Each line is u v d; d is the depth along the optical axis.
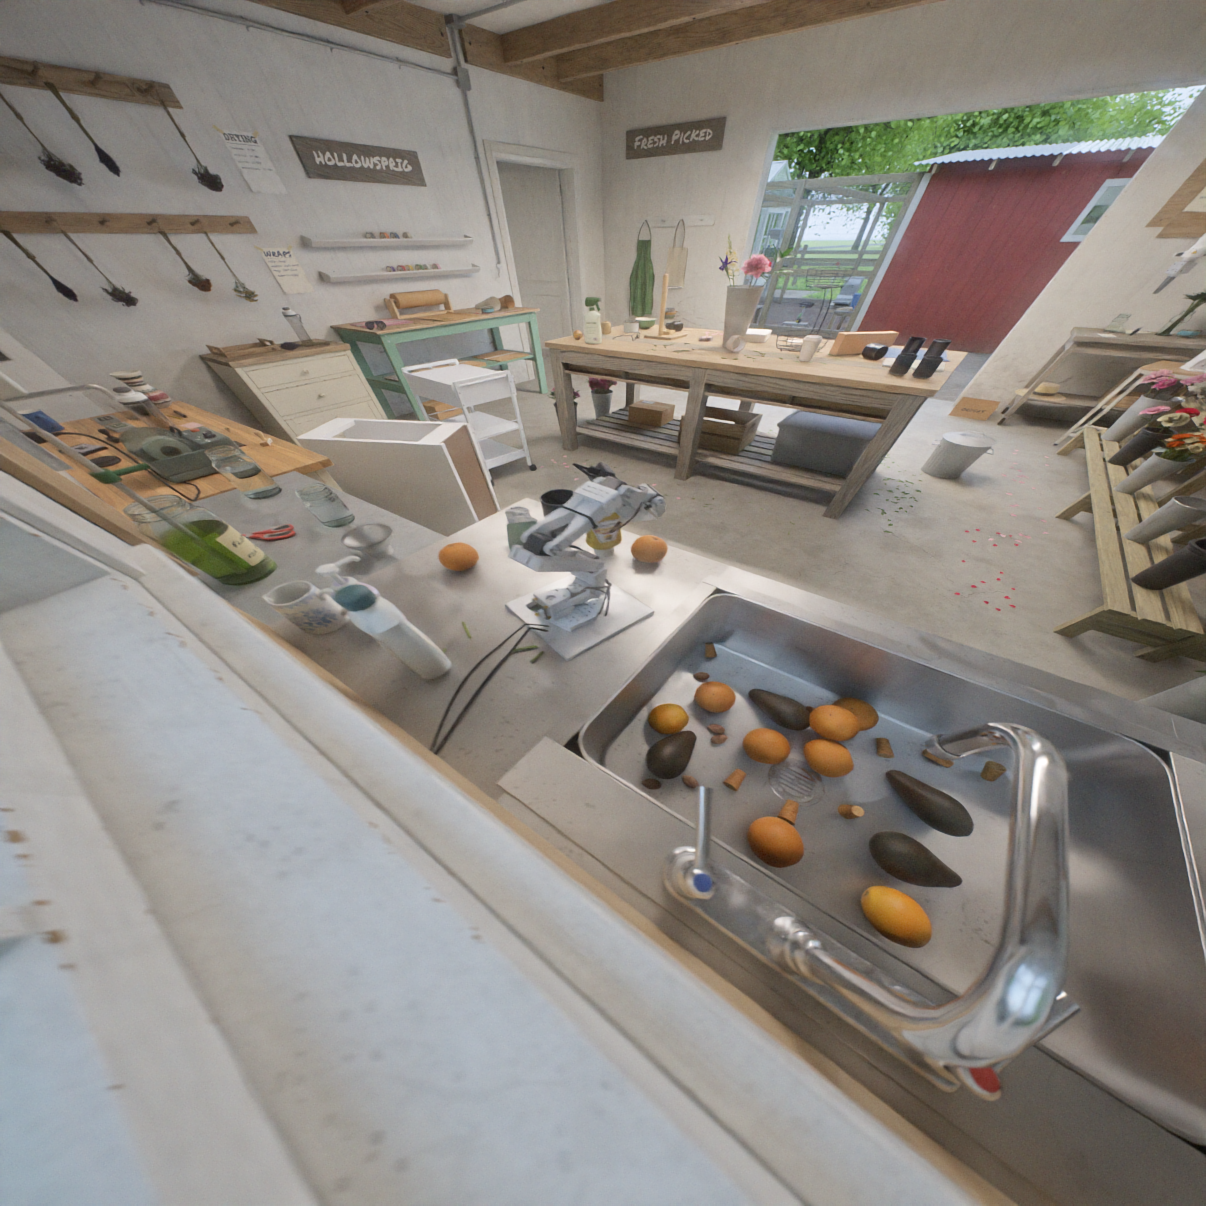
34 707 0.255
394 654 0.482
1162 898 0.385
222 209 2.316
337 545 0.944
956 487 2.611
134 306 2.275
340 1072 0.145
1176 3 2.095
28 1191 0.106
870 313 5.842
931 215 4.855
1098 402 3.144
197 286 2.334
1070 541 2.143
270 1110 0.139
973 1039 0.169
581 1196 0.126
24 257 1.947
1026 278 4.838
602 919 0.198
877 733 0.674
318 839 0.202
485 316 3.282
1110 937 0.398
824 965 0.271
